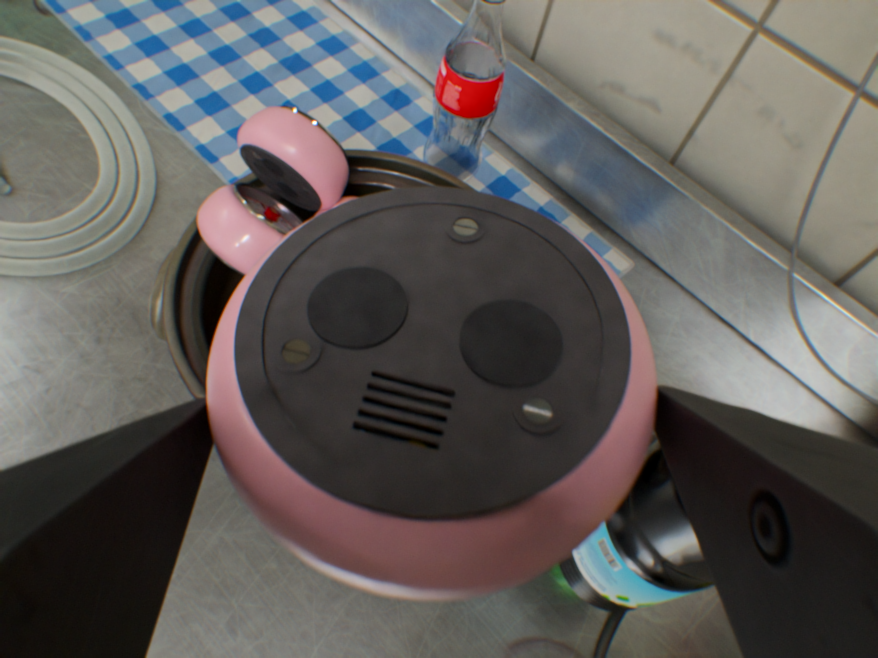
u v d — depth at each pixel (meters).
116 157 0.535
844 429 0.498
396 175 0.481
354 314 0.102
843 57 0.389
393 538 0.085
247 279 0.110
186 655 0.367
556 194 0.580
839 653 0.062
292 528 0.089
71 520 0.066
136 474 0.080
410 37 0.612
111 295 0.472
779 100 0.429
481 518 0.085
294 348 0.099
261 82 0.600
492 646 0.390
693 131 0.487
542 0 0.517
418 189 0.118
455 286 0.106
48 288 0.469
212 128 0.564
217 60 0.606
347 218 0.114
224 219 0.382
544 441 0.091
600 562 0.321
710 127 0.475
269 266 0.108
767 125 0.444
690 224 0.502
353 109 0.598
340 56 0.632
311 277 0.107
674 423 0.101
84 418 0.426
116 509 0.075
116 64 0.586
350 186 0.478
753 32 0.417
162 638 0.370
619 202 0.541
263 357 0.098
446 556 0.085
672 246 0.527
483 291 0.106
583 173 0.552
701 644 0.407
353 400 0.094
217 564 0.393
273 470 0.090
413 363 0.098
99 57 0.588
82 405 0.430
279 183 0.428
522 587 0.409
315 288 0.105
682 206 0.498
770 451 0.076
